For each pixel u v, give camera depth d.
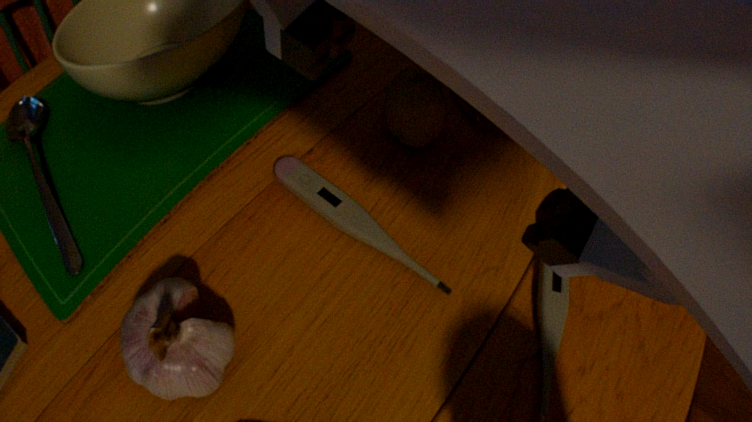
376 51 0.343
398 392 0.196
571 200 0.090
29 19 0.481
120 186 0.235
